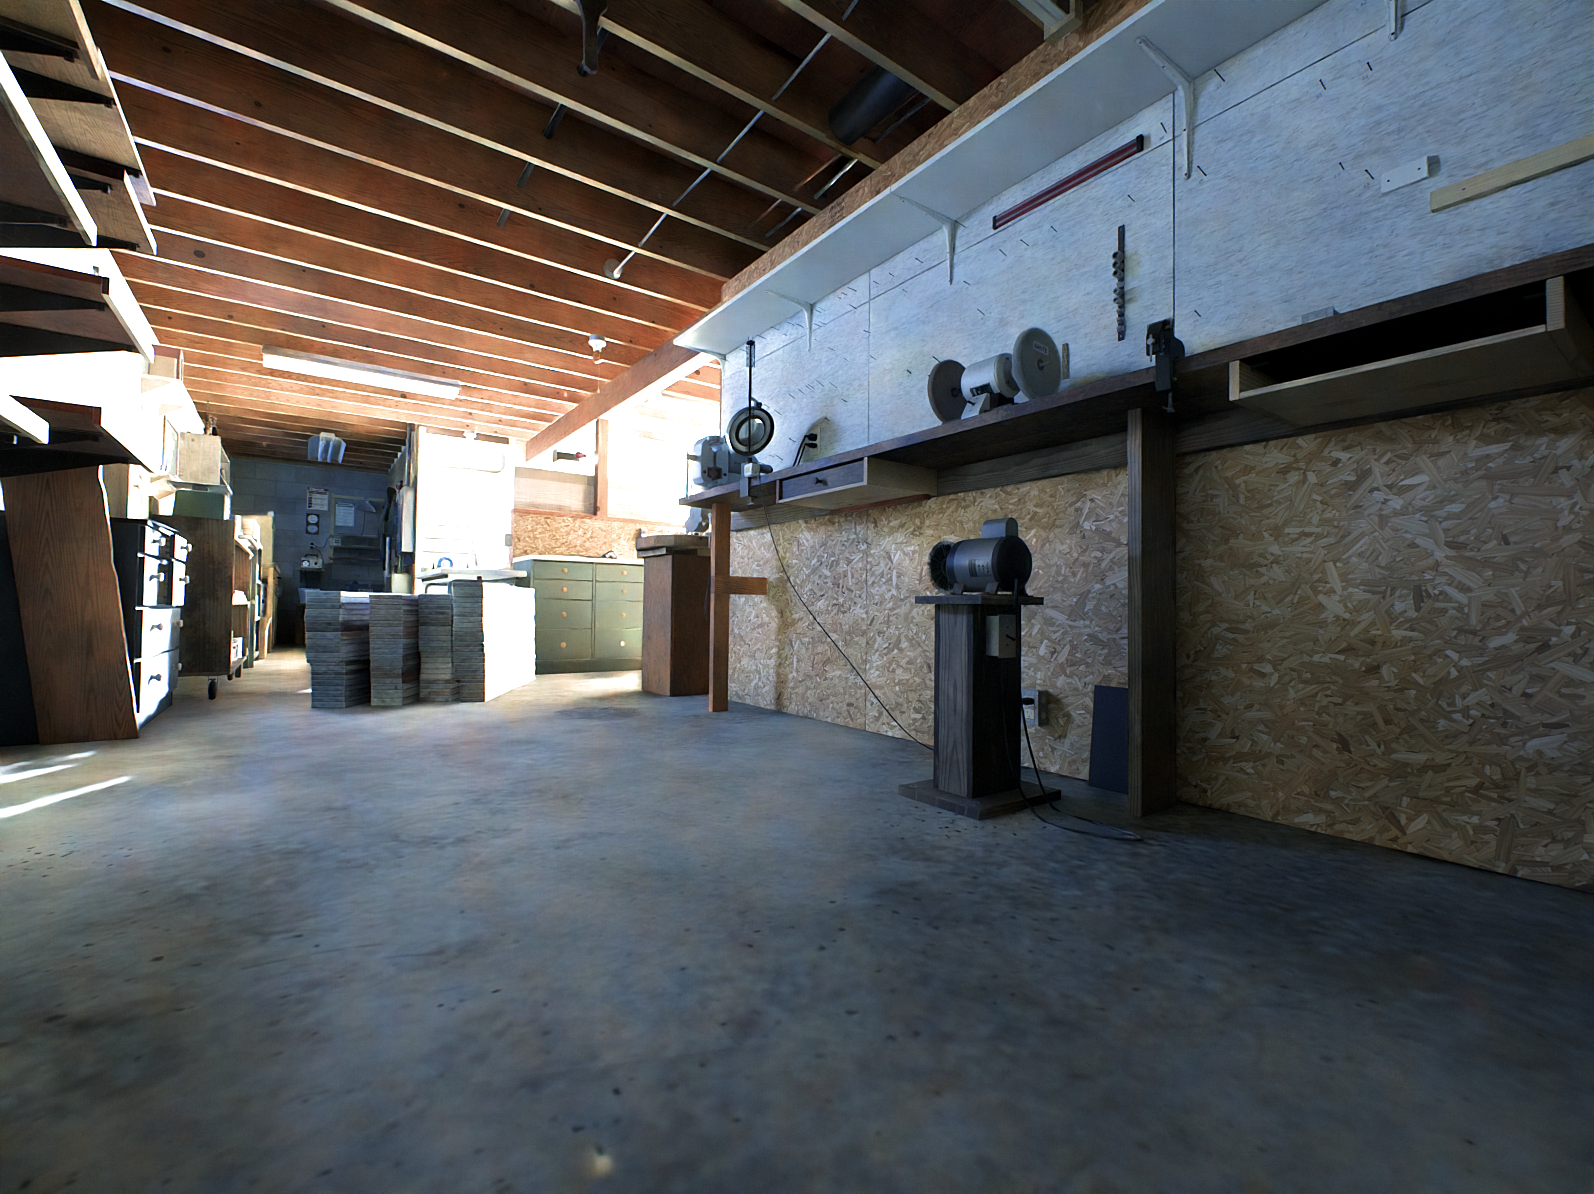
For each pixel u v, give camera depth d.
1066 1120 0.662
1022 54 2.517
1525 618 1.291
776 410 3.373
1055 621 2.096
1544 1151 0.631
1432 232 1.413
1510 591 1.308
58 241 2.231
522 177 3.064
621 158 2.988
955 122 2.475
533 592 4.525
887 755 2.326
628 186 3.005
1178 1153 0.623
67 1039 0.766
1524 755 1.288
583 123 2.892
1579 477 1.241
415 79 2.526
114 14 2.352
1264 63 1.671
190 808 1.630
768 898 1.162
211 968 0.918
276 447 8.107
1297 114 1.612
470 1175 0.590
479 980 0.897
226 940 0.995
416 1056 0.744
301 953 0.960
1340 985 0.910
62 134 2.164
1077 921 1.090
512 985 0.886
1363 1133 0.650
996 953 0.985
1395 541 1.448
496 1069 0.725
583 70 2.454
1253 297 1.678
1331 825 1.525
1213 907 1.149
